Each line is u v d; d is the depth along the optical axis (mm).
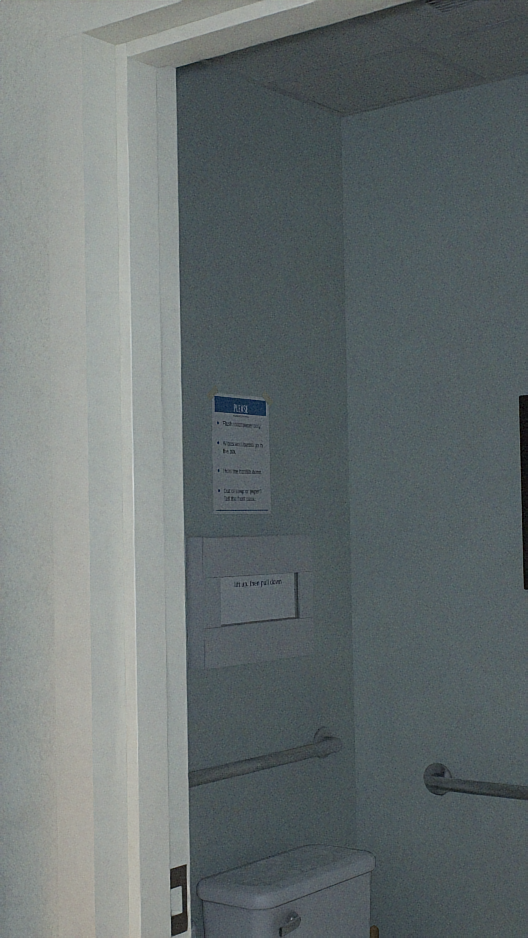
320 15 1331
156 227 1465
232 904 2991
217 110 3269
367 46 3148
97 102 1425
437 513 3485
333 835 3531
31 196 1468
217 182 3259
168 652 1479
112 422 1424
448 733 3455
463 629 3435
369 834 3590
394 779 3548
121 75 1442
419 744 3505
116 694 1414
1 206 1495
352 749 3612
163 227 1498
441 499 3479
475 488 3422
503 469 3376
